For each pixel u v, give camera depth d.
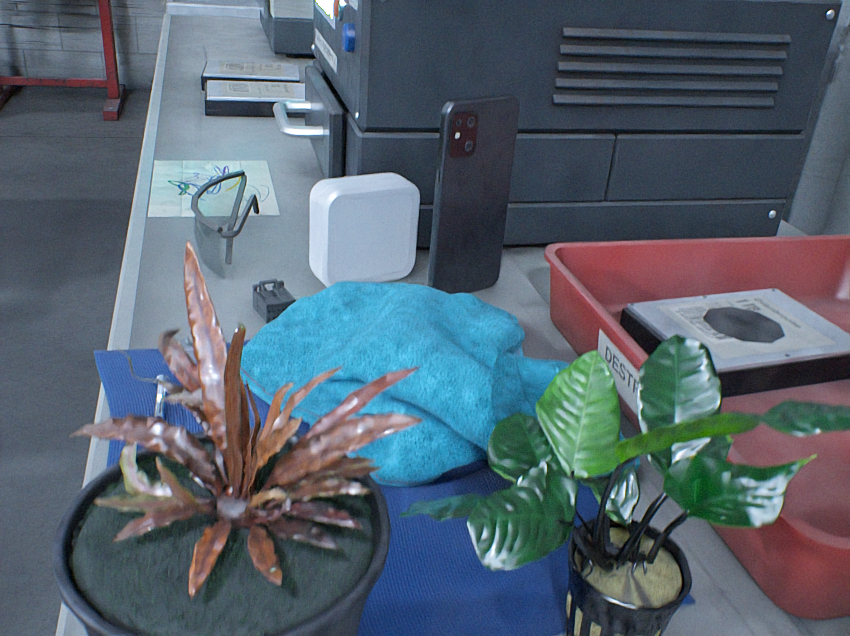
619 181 0.790
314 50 0.961
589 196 0.790
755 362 0.581
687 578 0.362
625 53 0.726
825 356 0.603
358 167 0.724
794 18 0.755
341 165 0.781
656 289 0.701
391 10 0.668
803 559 0.391
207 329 0.312
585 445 0.355
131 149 3.894
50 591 1.549
